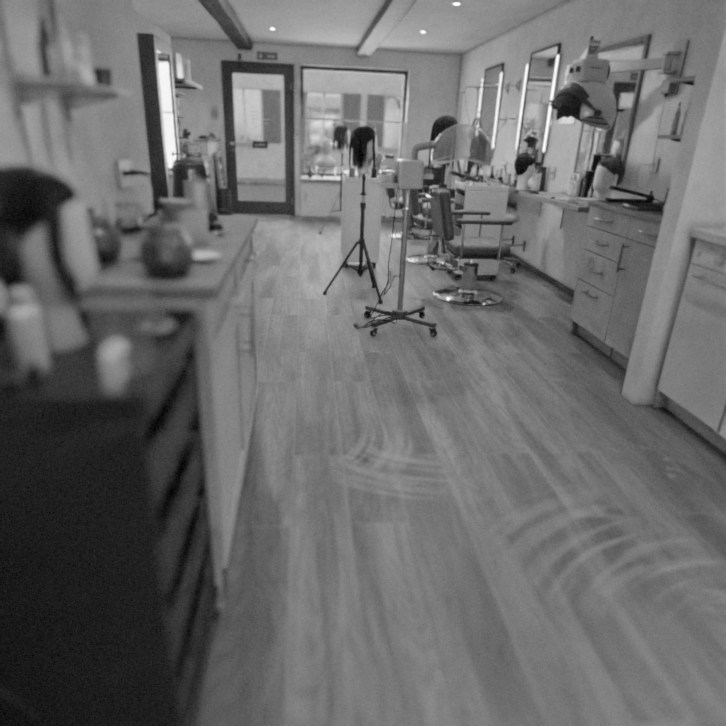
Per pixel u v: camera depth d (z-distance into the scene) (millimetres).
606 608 1620
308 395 2859
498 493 2128
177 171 2067
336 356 3376
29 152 1333
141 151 2248
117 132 1960
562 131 5108
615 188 3499
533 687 1376
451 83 8489
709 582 1734
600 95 3354
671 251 2608
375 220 5452
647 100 3841
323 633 1501
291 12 5966
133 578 957
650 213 3035
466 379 3128
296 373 3114
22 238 967
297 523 1919
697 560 1824
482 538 1884
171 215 1707
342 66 8267
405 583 1680
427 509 2019
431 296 4741
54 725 1071
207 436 1408
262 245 6564
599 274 3547
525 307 4538
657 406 2883
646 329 2794
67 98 1523
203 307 1284
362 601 1609
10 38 1223
